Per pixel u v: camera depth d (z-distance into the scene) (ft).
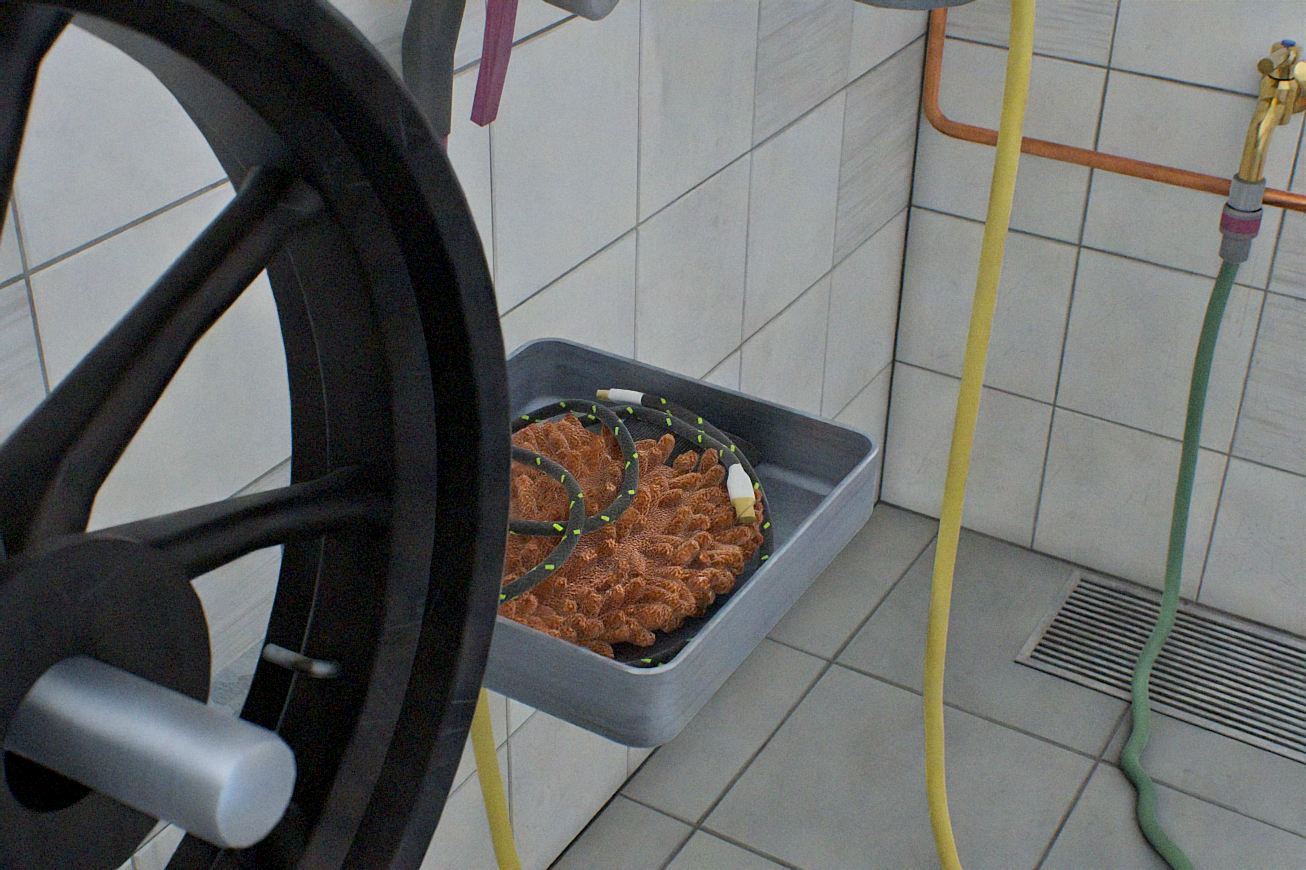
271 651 2.287
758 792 5.665
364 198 1.997
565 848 5.433
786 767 5.770
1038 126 6.088
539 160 4.164
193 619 1.749
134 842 1.752
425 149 1.932
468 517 2.235
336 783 2.268
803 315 5.890
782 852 5.436
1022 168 6.188
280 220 1.949
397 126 1.886
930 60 5.981
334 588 2.310
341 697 2.293
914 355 6.765
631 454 3.194
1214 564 6.487
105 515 3.210
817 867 5.384
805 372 6.053
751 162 5.205
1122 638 6.385
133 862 3.580
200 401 3.349
